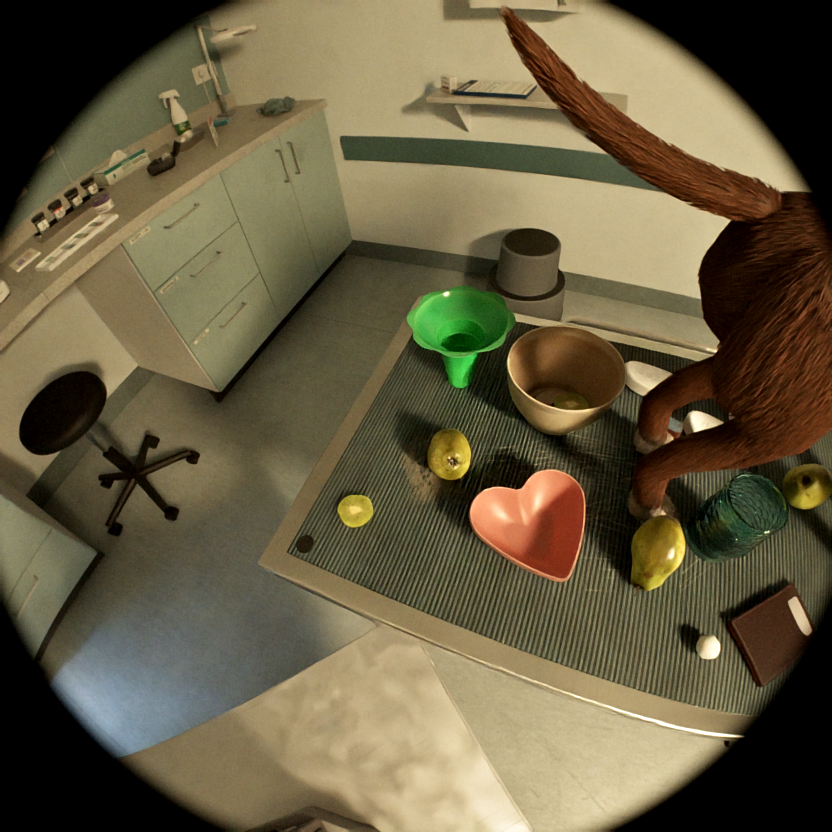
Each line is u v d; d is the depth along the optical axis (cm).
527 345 59.6
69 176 133.2
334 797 44.1
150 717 108.4
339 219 223.5
